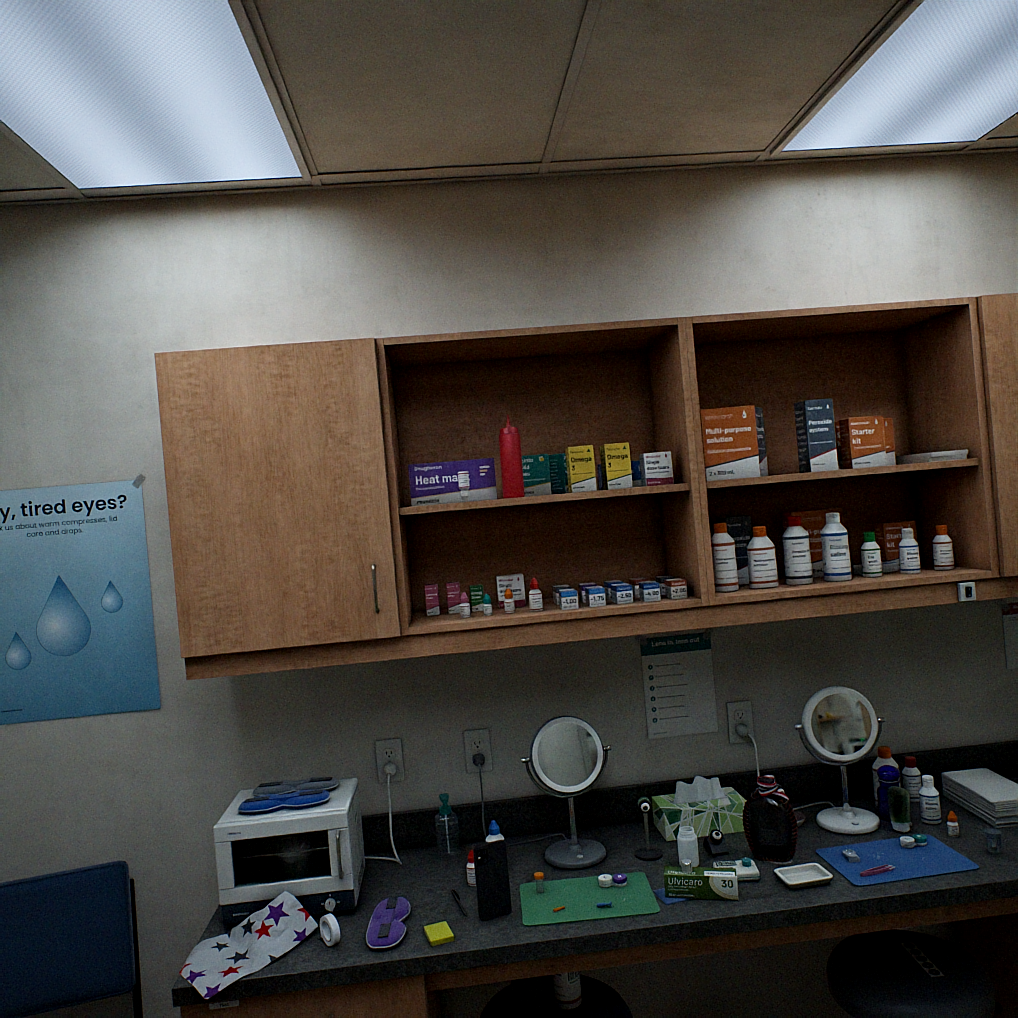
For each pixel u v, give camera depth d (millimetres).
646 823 2103
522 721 2311
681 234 2351
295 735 2261
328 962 1726
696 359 2347
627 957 1815
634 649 2337
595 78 1807
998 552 2087
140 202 2232
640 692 2338
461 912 1889
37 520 2206
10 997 2031
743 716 2354
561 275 2323
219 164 2048
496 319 2308
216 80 1662
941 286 2413
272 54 1600
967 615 2417
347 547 1937
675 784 2325
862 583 2058
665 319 2020
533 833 2293
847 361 2382
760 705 2366
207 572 1911
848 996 2002
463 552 2292
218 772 2244
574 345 2183
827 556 2139
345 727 2272
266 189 2241
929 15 1650
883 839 2076
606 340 2151
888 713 2397
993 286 2426
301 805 1951
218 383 1914
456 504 1993
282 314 2261
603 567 2324
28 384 2207
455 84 1782
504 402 2302
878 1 1605
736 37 1690
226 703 2246
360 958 1730
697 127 2098
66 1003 2068
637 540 2332
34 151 1888
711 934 1767
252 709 2252
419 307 2291
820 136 2193
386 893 2016
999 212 2428
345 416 1937
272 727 2256
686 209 2353
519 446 2050
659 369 2218
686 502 2078
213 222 2247
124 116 1773
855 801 2331
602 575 2323
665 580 2110
